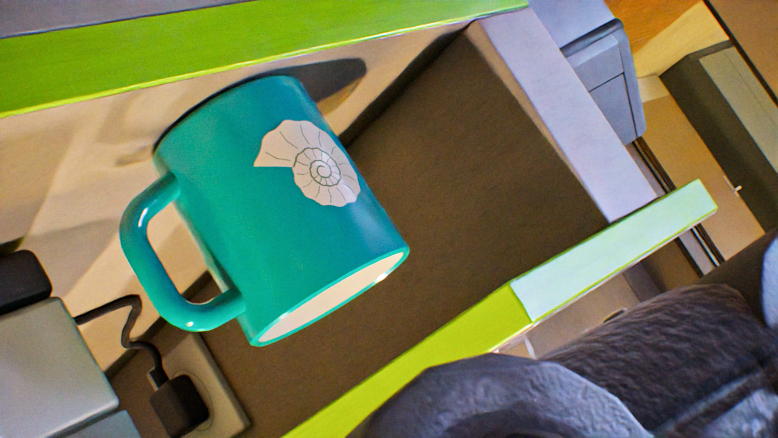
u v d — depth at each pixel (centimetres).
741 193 778.0
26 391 42.6
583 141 54.7
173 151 43.8
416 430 5.8
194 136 43.2
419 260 61.6
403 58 53.9
